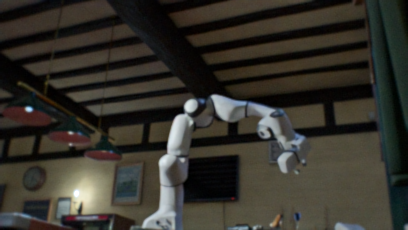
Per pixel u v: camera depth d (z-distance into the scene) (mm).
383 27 1630
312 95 5458
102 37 4651
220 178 5417
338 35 4412
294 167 2119
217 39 4582
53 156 6693
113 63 5115
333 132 5190
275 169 5310
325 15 4120
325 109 5337
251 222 5183
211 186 5424
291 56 4756
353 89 5285
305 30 4311
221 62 5018
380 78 1568
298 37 4414
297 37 4415
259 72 5192
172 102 6097
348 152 5055
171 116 6137
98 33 4583
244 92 5703
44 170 6667
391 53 1508
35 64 5269
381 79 1564
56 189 6459
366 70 5031
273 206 5154
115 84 5579
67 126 3384
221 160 5501
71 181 6409
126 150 6222
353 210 4805
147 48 4812
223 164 5471
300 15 4138
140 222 5738
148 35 4028
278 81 5379
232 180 5348
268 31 4405
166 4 4078
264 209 5182
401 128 1470
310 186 5077
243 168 5470
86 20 4377
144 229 1945
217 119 5784
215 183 5418
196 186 5500
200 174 5540
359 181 4893
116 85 5604
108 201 6042
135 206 5853
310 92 5483
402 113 1491
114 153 4001
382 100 1537
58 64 5243
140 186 5916
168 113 6175
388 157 1461
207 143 5772
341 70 4978
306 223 4943
